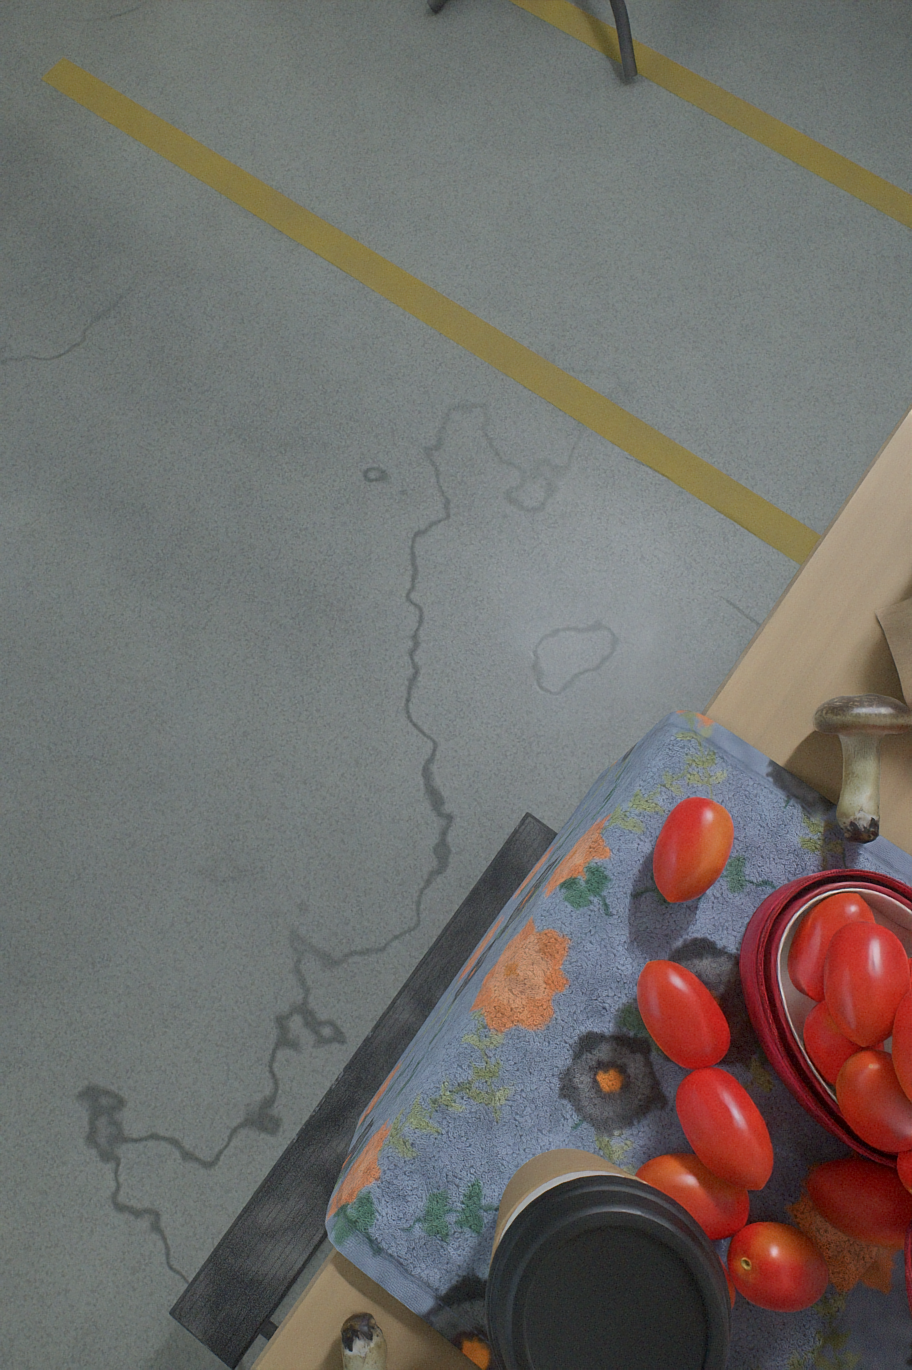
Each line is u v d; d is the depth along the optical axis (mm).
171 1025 1261
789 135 1613
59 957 1284
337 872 1310
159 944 1287
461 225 1571
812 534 1430
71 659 1388
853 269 1546
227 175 1600
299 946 1286
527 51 1661
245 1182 1213
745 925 371
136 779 1344
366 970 1277
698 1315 244
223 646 1392
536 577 1415
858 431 1472
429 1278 340
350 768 1346
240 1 1694
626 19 1586
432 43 1667
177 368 1507
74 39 1675
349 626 1398
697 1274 245
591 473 1457
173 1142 1225
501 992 368
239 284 1546
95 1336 1170
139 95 1643
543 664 1382
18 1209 1206
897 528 417
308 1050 1252
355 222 1574
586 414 1482
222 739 1357
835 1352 334
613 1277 247
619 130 1618
